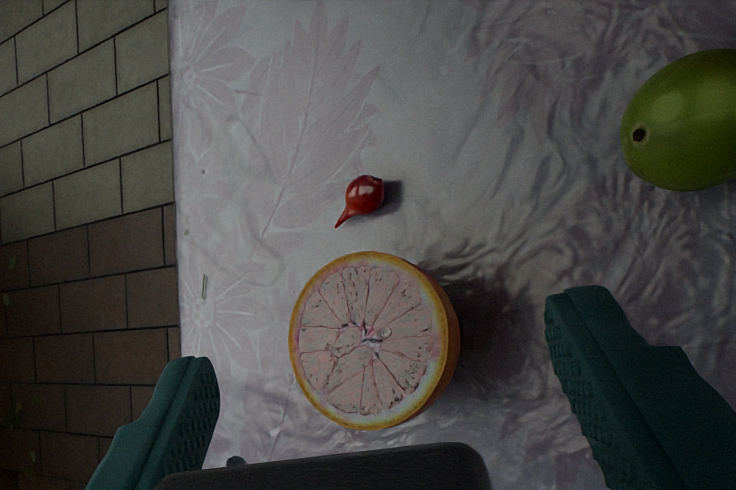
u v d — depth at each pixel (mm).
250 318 366
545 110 257
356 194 297
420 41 287
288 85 334
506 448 281
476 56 272
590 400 130
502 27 265
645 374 120
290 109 335
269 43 339
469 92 276
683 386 114
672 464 101
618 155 243
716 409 107
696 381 115
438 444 66
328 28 316
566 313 147
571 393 142
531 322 269
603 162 246
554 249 260
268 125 345
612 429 117
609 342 131
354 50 308
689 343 234
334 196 323
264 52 342
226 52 358
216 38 362
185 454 162
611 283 249
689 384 114
